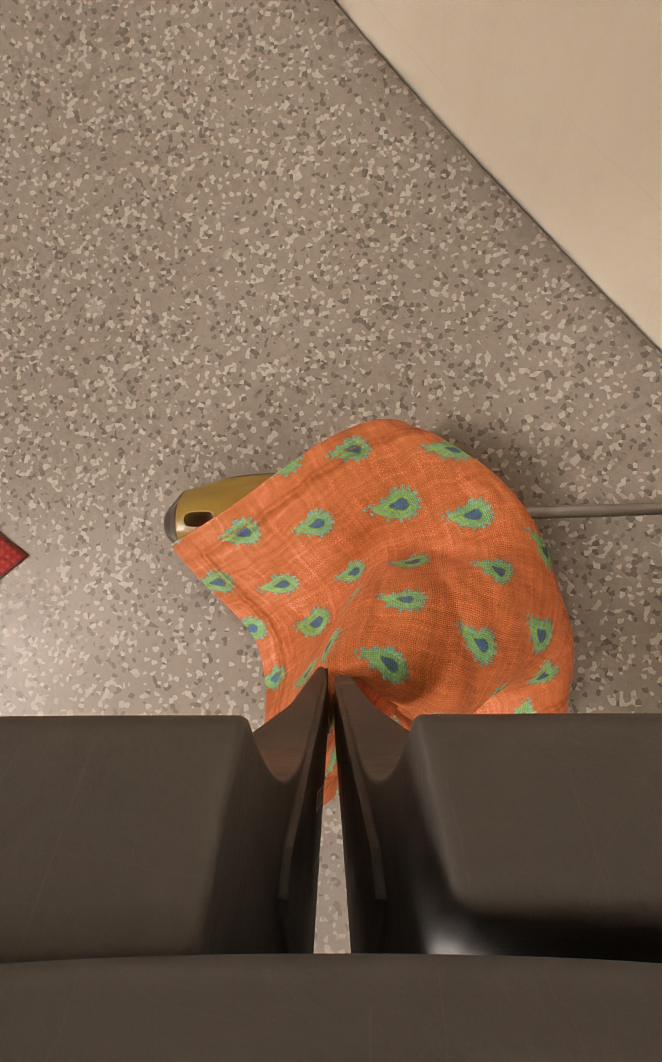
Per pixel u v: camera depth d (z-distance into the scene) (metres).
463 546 0.168
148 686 0.217
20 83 0.248
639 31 0.146
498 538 0.163
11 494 0.231
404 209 0.223
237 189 0.232
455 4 0.187
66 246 0.239
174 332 0.230
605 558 0.202
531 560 0.163
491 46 0.185
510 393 0.211
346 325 0.221
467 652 0.140
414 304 0.219
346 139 0.229
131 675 0.218
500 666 0.149
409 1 0.204
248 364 0.225
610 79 0.159
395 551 0.181
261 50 0.237
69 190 0.241
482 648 0.143
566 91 0.172
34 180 0.243
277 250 0.228
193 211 0.234
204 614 0.217
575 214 0.201
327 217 0.227
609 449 0.205
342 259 0.224
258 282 0.227
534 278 0.214
